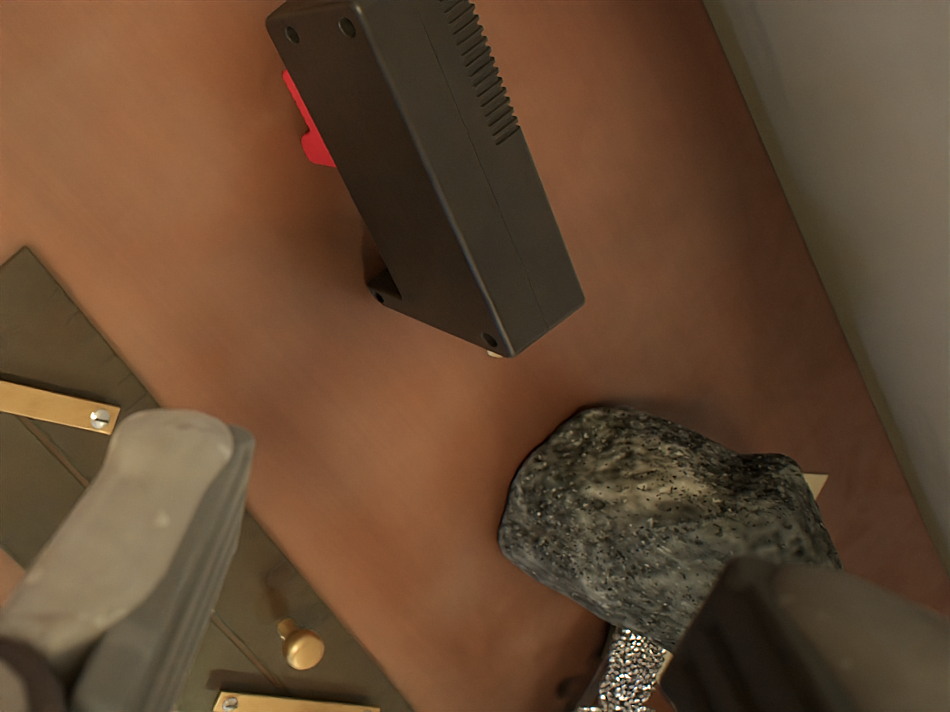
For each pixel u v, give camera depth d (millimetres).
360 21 153
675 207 261
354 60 163
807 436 319
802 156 271
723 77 247
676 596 238
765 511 224
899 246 269
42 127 204
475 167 169
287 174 225
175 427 69
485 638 317
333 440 263
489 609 312
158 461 64
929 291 274
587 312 269
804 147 267
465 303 193
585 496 255
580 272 262
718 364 292
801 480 235
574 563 258
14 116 201
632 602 247
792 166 277
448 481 282
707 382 294
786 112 262
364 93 169
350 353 252
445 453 277
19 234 213
